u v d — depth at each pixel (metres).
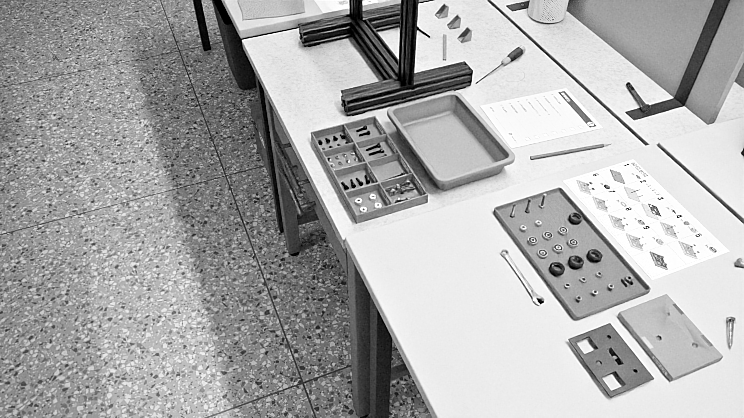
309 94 1.403
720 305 0.990
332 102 1.383
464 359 0.923
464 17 1.635
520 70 1.470
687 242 1.079
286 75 1.453
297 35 1.572
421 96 1.385
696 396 0.884
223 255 2.073
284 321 1.897
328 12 1.613
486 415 0.863
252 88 2.714
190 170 2.355
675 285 1.017
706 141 1.265
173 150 2.433
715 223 1.111
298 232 2.001
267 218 2.188
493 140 1.241
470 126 1.301
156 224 2.166
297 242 2.030
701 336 0.936
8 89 2.702
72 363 1.796
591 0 1.559
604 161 1.222
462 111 1.319
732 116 1.353
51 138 2.479
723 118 1.349
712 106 1.308
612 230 1.098
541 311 0.981
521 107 1.371
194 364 1.796
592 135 1.308
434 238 1.084
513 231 1.092
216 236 2.130
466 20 1.625
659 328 0.946
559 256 1.054
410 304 0.989
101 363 1.797
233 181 2.315
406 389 1.745
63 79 2.754
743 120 1.312
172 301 1.945
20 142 2.462
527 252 1.048
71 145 2.451
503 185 1.204
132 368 1.786
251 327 1.882
